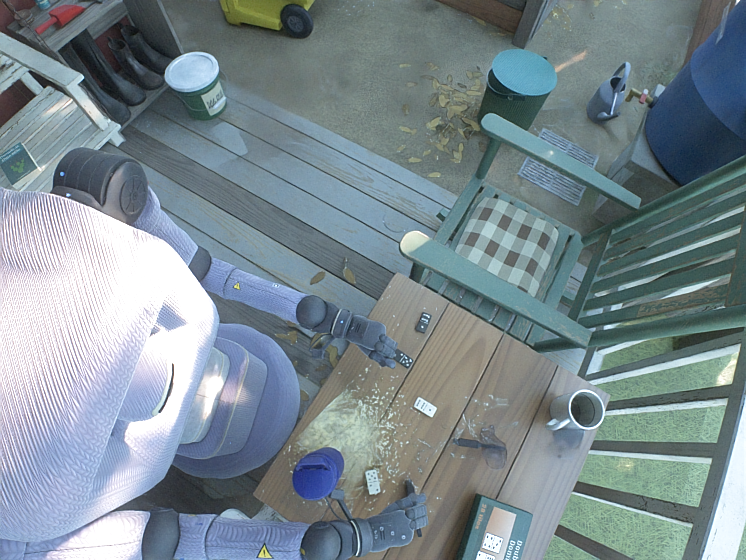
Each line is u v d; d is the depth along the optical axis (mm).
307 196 1792
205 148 1864
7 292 401
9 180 1217
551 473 806
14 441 364
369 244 1723
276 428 1291
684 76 1214
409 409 841
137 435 586
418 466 802
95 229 450
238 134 1900
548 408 853
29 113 1356
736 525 581
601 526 1385
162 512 618
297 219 1759
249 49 2114
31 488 361
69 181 475
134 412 494
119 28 1818
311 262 1683
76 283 422
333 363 1542
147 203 585
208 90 1758
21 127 1322
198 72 1732
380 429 824
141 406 498
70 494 390
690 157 1251
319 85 2033
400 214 1781
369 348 799
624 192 1069
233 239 1703
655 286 833
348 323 810
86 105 1215
